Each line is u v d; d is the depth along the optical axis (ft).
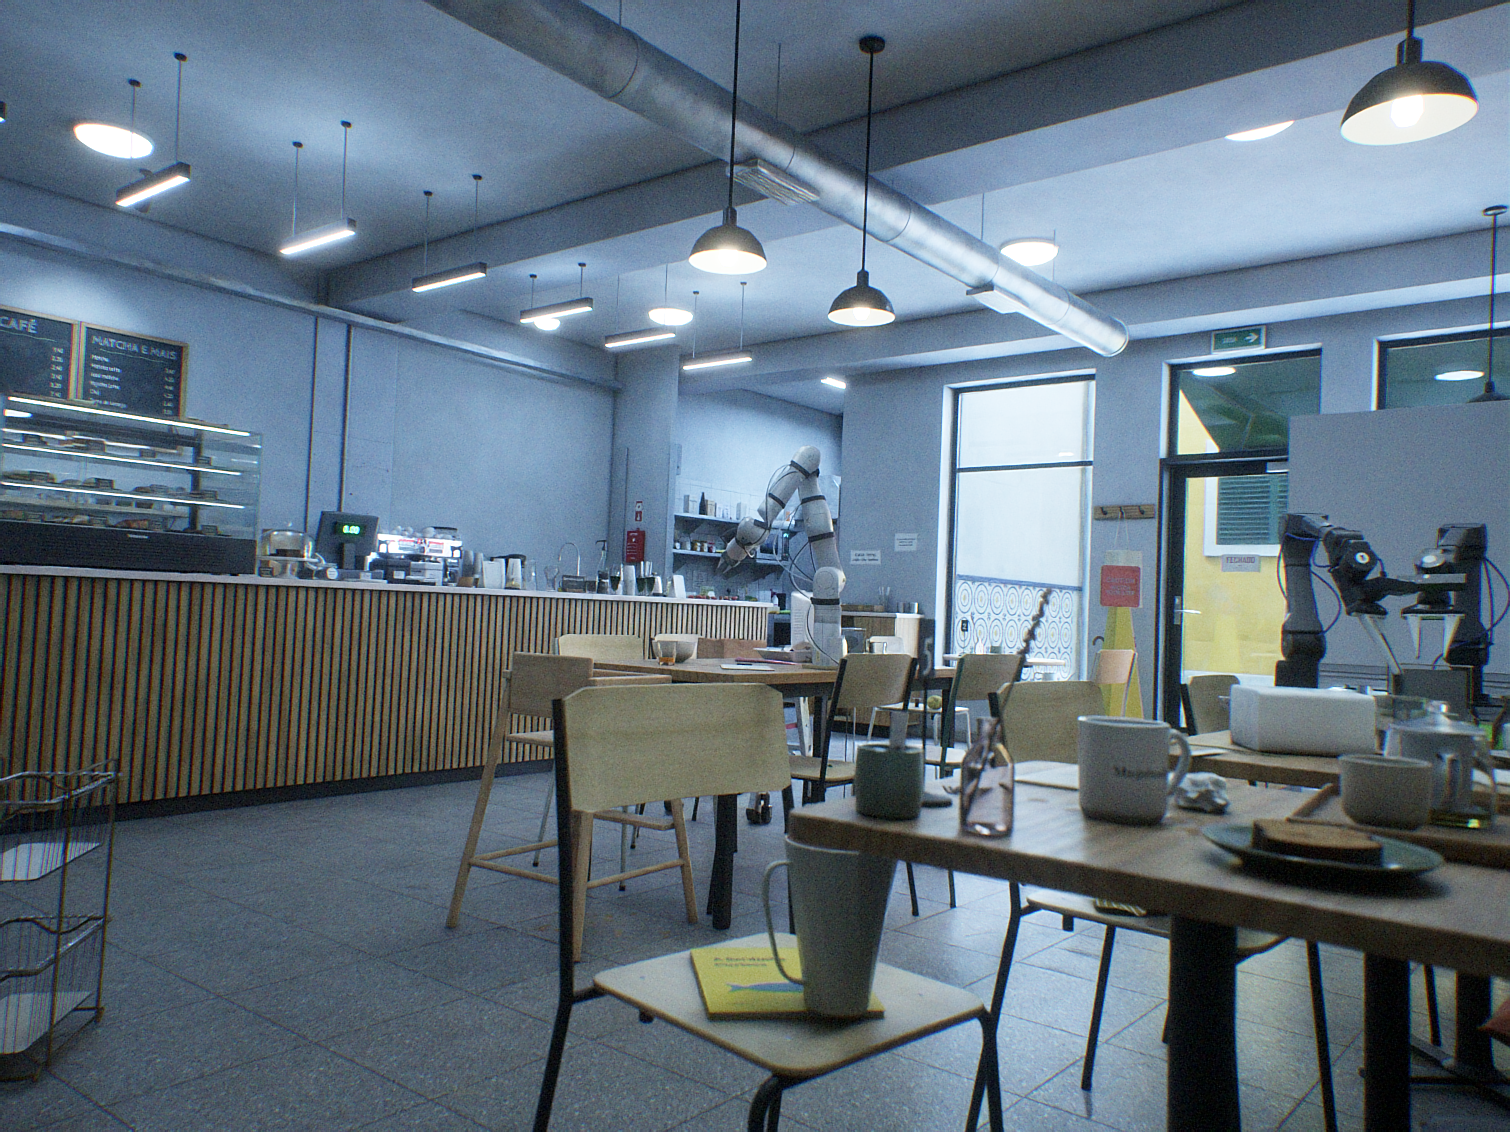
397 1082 7.178
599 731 4.989
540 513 30.608
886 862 4.300
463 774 18.946
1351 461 14.920
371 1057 7.549
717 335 30.165
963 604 29.677
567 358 31.327
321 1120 6.644
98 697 14.517
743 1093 7.198
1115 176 18.543
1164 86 13.875
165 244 23.085
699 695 5.484
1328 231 20.781
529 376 30.292
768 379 31.433
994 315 26.434
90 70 16.436
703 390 33.394
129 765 14.764
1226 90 13.707
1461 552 9.151
